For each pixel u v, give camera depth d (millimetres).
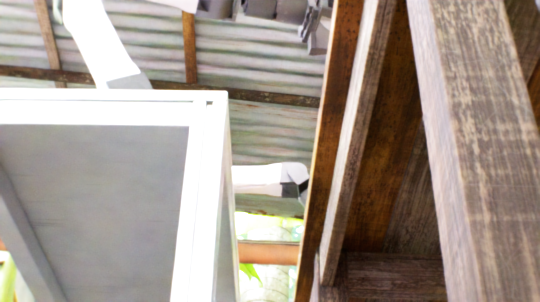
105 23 1164
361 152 891
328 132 976
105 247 1174
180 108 887
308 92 3101
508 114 405
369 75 787
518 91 416
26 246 1105
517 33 829
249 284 4546
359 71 810
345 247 1207
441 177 412
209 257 759
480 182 375
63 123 874
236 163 3547
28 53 3079
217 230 792
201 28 2876
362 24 800
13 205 1046
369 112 834
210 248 766
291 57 2939
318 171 1044
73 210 1091
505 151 388
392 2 706
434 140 432
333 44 851
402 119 952
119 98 895
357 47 835
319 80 3039
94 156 985
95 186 1041
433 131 436
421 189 1074
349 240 1189
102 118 878
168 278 1250
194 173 825
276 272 4574
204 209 796
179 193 1049
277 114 3227
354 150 889
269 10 1290
